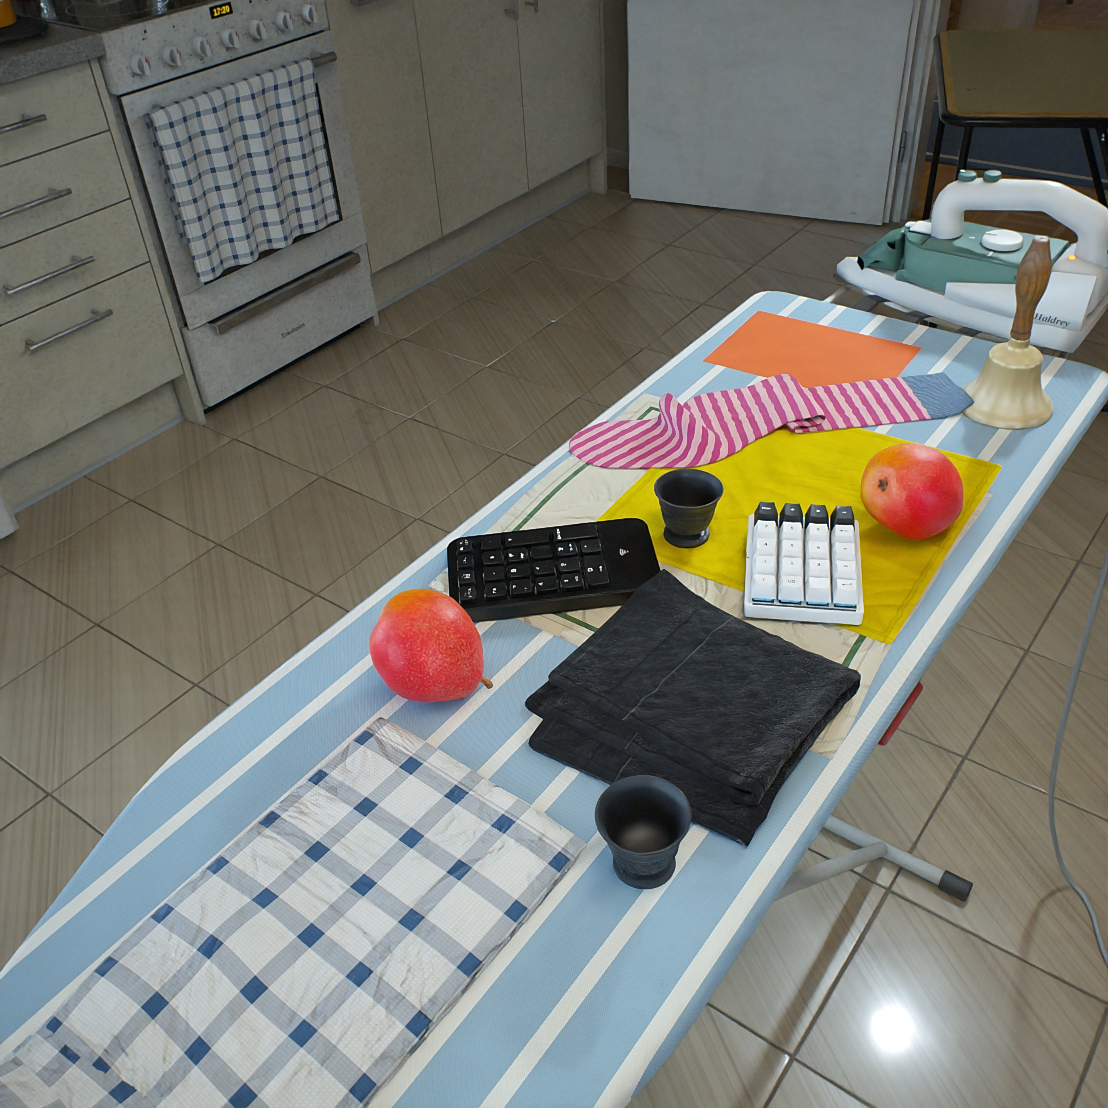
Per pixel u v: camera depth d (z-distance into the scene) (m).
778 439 0.981
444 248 3.368
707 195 3.674
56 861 1.744
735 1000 1.502
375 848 0.649
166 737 1.938
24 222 2.233
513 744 0.717
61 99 2.211
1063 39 2.674
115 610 2.217
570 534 0.859
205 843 0.669
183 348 2.642
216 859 0.653
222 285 2.630
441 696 0.727
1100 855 1.653
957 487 0.822
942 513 0.818
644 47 3.477
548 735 0.713
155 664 2.087
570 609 0.813
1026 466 0.931
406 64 2.910
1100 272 1.068
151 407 2.703
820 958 1.544
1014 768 1.787
